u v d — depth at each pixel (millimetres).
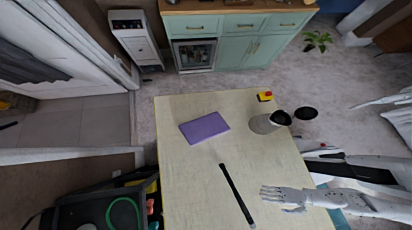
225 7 937
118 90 1520
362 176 644
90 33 930
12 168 408
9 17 649
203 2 942
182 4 916
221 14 955
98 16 1081
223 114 726
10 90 1230
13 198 397
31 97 1437
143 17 1079
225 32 1119
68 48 872
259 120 617
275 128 578
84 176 646
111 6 1135
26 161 430
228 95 775
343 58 2093
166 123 685
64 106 1483
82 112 1471
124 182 824
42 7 658
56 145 1324
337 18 2498
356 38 2059
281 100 1713
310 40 1885
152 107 1552
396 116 1581
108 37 1170
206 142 662
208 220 541
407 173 504
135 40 1176
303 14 1053
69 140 1351
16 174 414
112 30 1054
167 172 598
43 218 417
